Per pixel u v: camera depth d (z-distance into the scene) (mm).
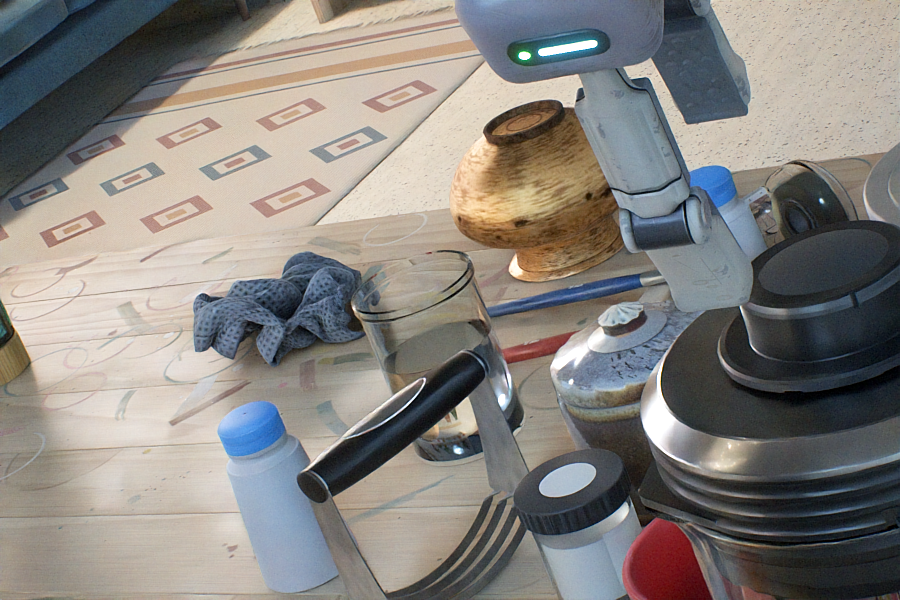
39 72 5107
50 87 5137
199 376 1559
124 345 1676
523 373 1367
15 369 1695
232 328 1506
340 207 4168
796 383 638
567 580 1073
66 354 1705
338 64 5153
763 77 4001
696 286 431
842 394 632
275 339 1501
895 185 1155
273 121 4887
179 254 1838
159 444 1469
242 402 1486
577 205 1440
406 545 1209
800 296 644
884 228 667
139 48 6137
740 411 646
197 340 1509
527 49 361
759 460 624
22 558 1373
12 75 5024
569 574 1070
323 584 1200
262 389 1495
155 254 1860
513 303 1450
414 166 4240
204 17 6180
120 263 1873
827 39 4074
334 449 1079
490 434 1161
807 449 616
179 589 1256
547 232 1447
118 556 1326
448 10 5255
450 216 1685
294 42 5511
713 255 420
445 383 1115
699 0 432
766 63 4069
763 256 681
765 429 630
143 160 4979
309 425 1410
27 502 1455
